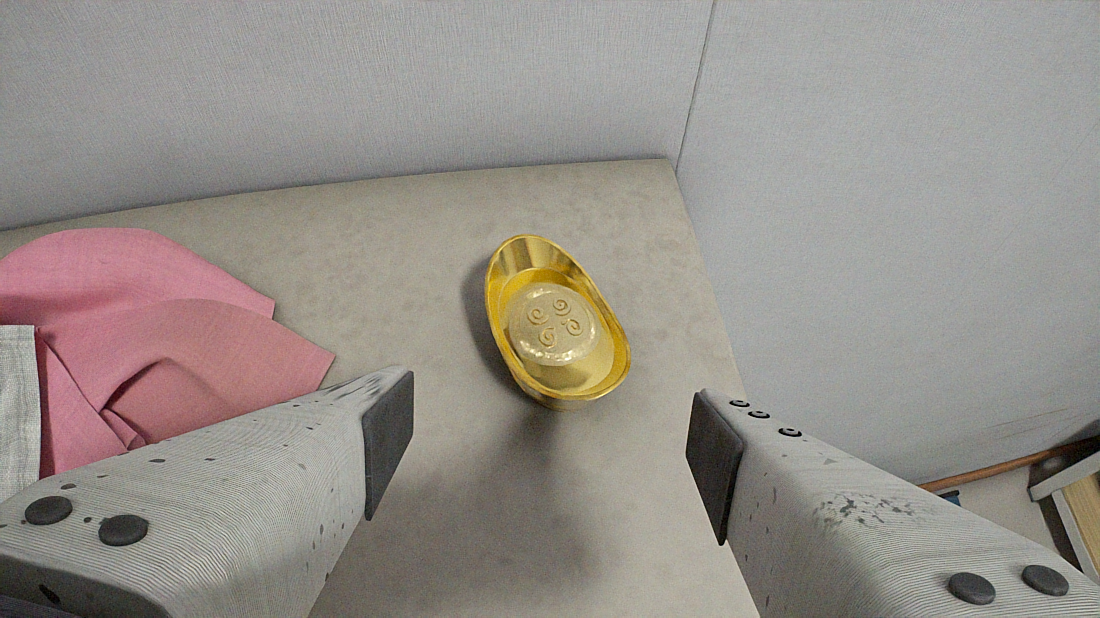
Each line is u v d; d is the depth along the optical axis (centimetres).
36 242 17.0
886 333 44.4
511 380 19.8
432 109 23.0
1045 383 63.8
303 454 6.8
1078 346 55.0
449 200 24.4
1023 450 97.0
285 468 6.3
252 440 6.7
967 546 5.0
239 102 21.2
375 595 15.8
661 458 18.4
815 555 5.8
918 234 33.6
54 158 21.3
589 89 23.1
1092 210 33.3
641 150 26.1
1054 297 43.6
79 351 17.6
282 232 23.4
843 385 52.1
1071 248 37.2
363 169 25.1
